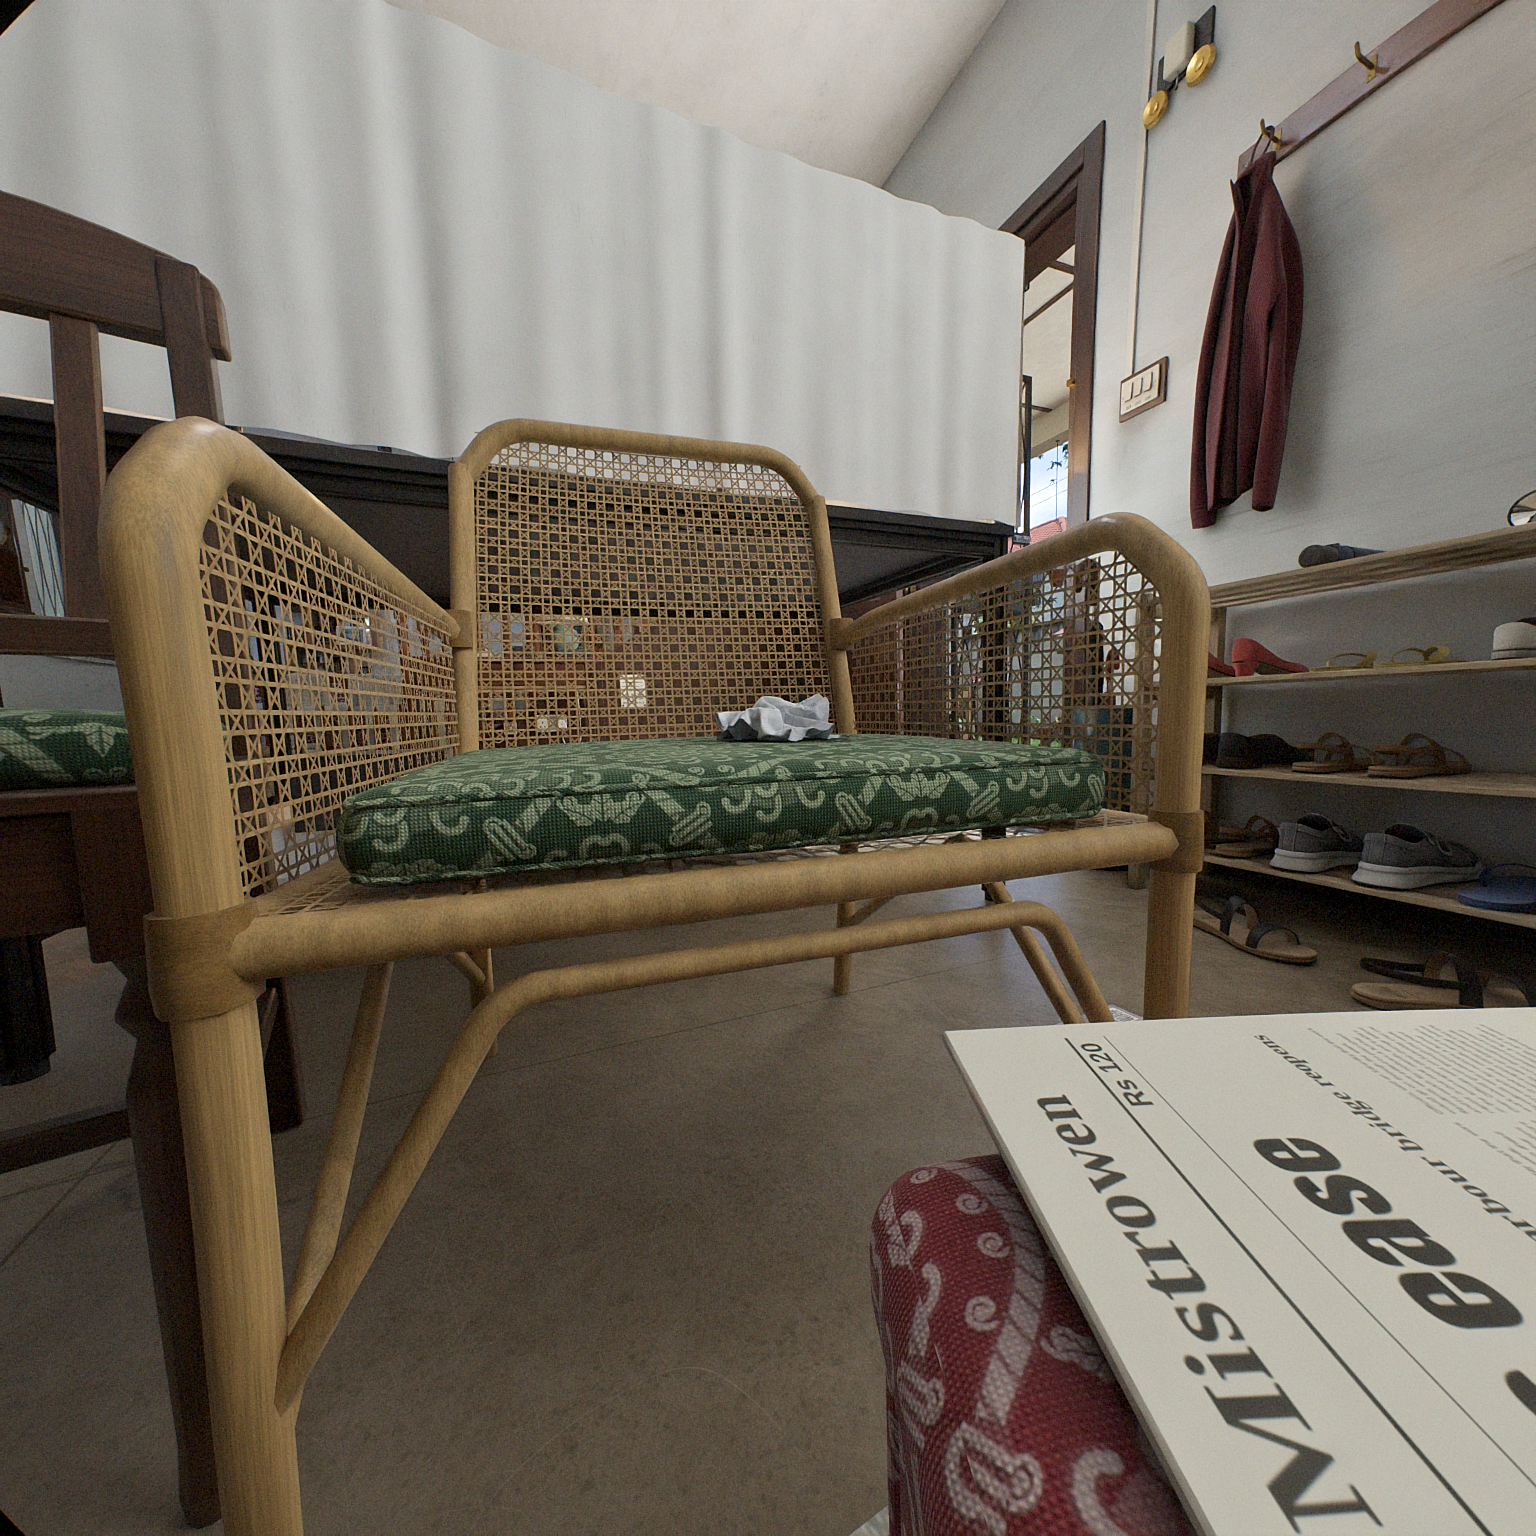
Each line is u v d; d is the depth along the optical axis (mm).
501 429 854
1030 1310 190
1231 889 1605
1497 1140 229
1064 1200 201
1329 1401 151
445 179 970
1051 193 2105
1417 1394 153
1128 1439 156
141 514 267
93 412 644
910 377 1312
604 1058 891
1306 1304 171
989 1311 192
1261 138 1561
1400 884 1169
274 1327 317
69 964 1325
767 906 372
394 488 1005
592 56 2395
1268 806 1625
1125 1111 240
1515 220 1217
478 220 993
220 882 287
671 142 1094
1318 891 1536
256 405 898
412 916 313
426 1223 612
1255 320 1492
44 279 631
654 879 357
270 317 898
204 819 281
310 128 912
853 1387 456
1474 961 1156
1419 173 1330
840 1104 774
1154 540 476
